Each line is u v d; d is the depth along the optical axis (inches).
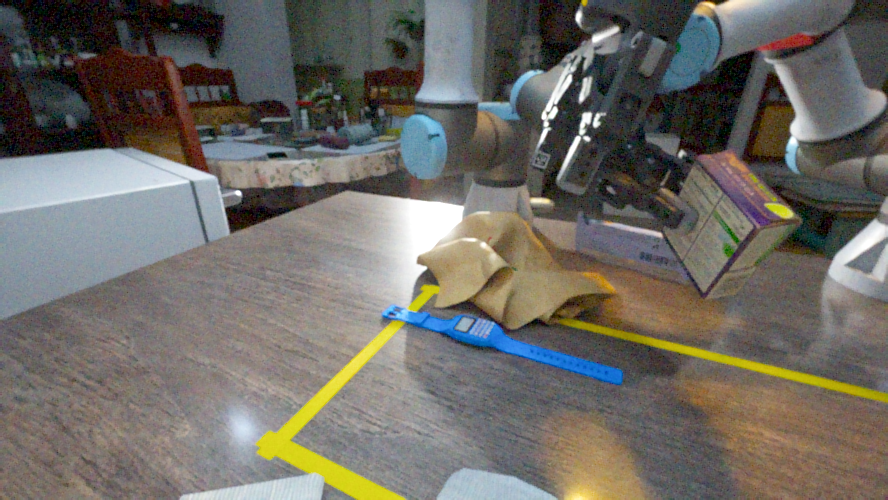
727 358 14.33
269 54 108.13
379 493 9.58
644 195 12.43
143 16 85.09
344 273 20.58
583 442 10.97
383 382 13.13
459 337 14.96
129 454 10.57
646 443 10.95
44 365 13.85
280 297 18.27
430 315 16.91
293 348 14.79
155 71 44.30
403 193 91.69
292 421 11.60
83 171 33.02
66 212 25.24
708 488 9.74
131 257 28.63
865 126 18.93
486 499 7.96
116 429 11.32
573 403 12.31
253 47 109.74
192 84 81.23
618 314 17.04
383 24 205.74
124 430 11.29
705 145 153.46
